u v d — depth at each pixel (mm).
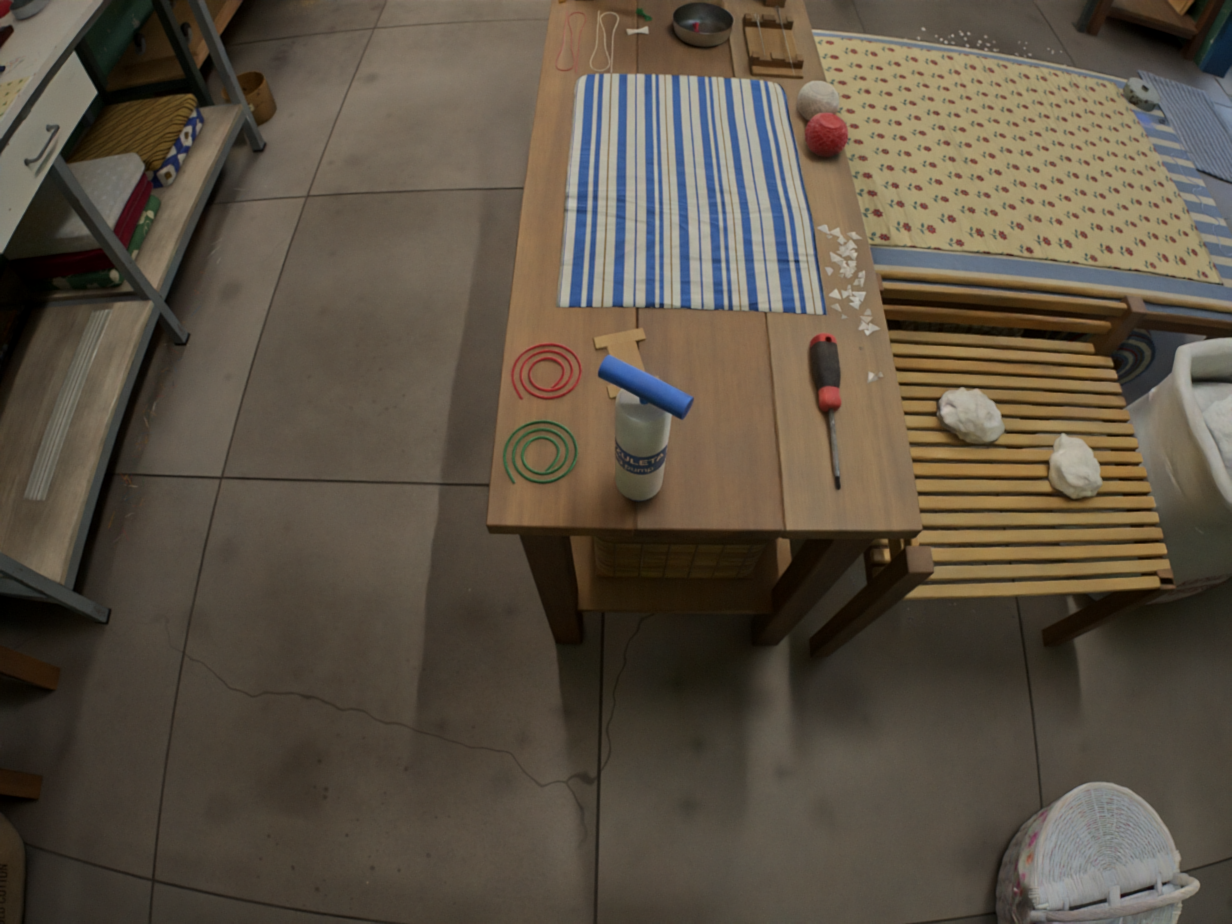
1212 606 1478
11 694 1386
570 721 1408
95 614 1431
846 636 1293
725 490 843
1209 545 1135
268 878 1251
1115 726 1367
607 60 1208
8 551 1339
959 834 1289
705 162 1082
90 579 1522
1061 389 1262
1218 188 2160
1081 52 2497
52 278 1630
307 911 1230
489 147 2131
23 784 1239
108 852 1247
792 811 1324
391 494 1625
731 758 1373
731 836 1305
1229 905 1154
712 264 989
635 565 1249
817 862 1278
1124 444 1206
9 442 1462
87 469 1430
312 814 1314
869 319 950
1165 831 1094
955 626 1483
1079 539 1125
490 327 1826
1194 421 1069
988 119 1603
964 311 1244
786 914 1235
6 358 1553
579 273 982
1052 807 1176
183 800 1311
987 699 1410
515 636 1484
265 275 1918
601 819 1322
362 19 2501
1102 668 1427
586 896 1256
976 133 1572
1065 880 1070
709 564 1238
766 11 1292
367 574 1541
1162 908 1025
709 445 869
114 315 1621
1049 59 2449
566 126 1124
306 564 1549
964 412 1178
